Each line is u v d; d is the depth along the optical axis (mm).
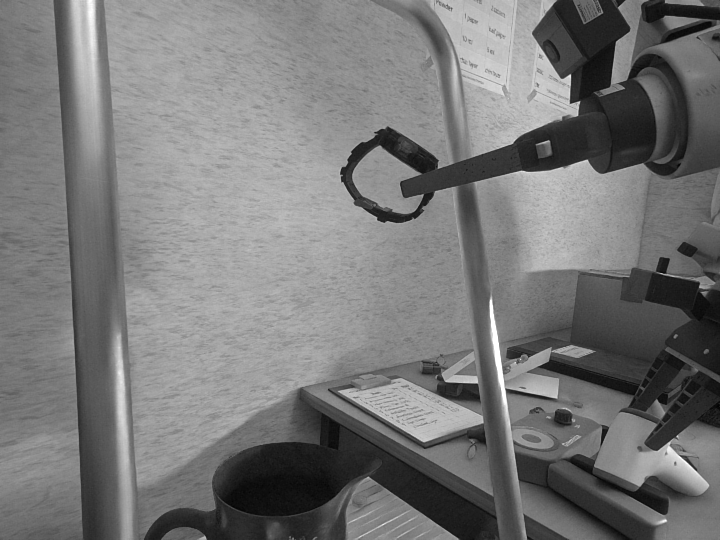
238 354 753
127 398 237
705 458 683
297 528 297
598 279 1190
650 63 373
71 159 239
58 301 582
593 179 1503
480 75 1062
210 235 697
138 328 648
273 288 780
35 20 534
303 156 785
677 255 1753
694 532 511
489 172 341
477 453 645
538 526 506
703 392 484
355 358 922
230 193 709
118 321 238
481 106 1080
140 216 631
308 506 389
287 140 762
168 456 699
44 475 598
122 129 604
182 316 685
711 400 484
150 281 650
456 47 998
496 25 1077
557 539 491
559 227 1398
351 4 810
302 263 811
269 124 737
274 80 733
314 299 838
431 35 462
